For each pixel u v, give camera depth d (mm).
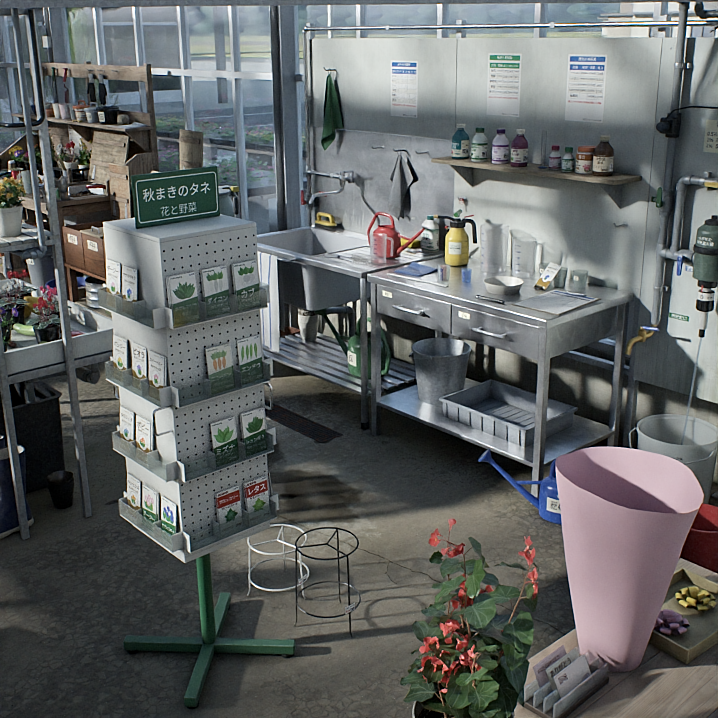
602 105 3905
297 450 4430
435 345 4616
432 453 4382
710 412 4012
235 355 2600
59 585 3365
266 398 5063
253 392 2673
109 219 6663
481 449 4418
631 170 3871
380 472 4200
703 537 3288
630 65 3771
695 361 3842
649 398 4224
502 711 1333
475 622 1255
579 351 4456
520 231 4373
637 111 3792
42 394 4161
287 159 5662
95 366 3874
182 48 6393
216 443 2608
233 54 5978
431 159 4428
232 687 2831
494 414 4347
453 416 4284
